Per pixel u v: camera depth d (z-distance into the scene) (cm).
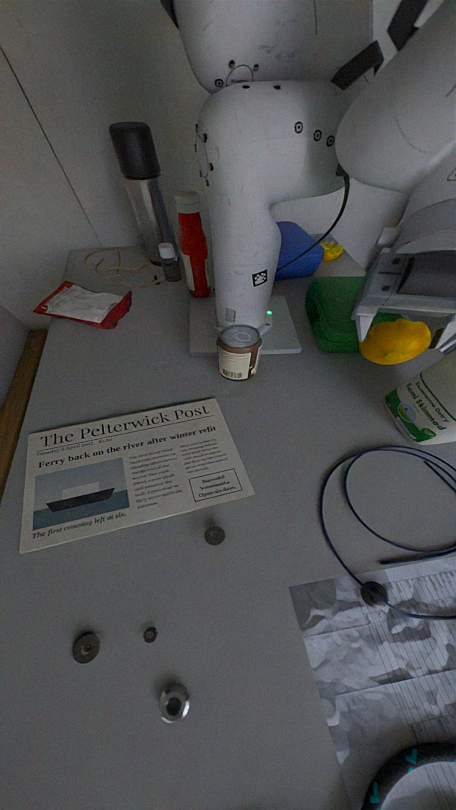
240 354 33.7
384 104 16.8
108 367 44.6
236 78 22.5
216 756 20.8
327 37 21.0
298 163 23.7
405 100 16.0
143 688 23.0
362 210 71.0
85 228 65.8
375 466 34.5
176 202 39.4
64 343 47.9
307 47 21.4
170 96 46.5
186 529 30.2
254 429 37.7
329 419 38.7
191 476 33.3
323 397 40.9
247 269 33.7
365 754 20.9
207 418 38.2
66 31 38.9
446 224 19.4
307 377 43.3
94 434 36.7
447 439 32.2
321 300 44.7
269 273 35.6
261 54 21.1
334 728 21.6
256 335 34.0
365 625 25.4
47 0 36.4
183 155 54.6
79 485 32.7
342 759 20.7
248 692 22.8
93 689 22.9
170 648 24.4
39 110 46.0
